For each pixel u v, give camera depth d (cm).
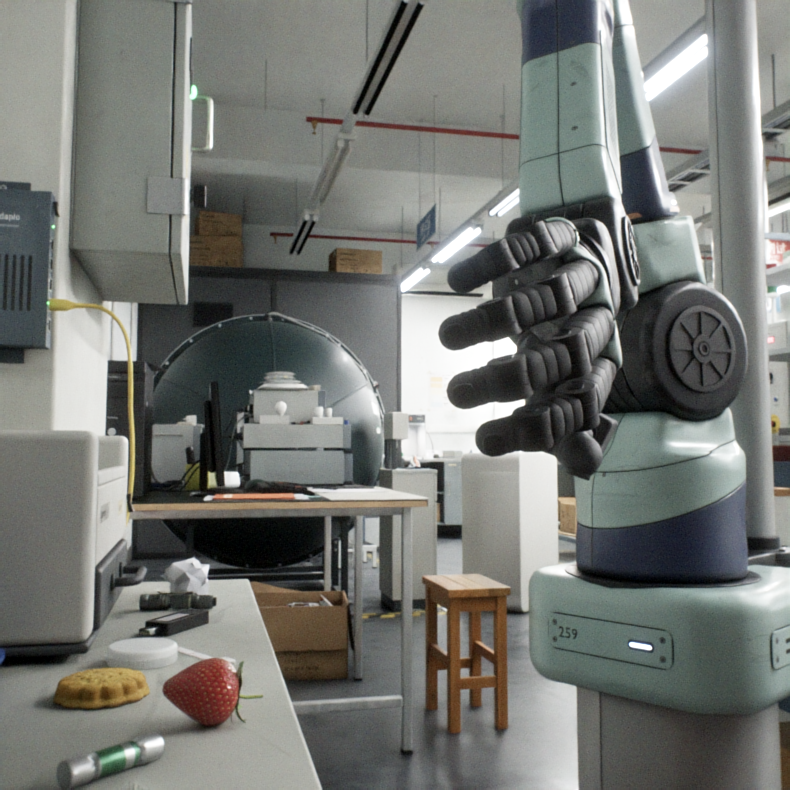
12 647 62.8
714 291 72.8
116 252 115.6
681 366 70.3
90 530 64.7
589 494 73.3
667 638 64.7
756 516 86.3
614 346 37.0
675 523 68.5
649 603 66.2
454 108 598.1
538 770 241.9
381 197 809.9
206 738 47.3
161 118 117.8
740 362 73.2
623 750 69.5
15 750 45.4
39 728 48.9
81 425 129.2
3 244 103.2
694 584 67.7
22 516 63.4
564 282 32.5
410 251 942.4
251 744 46.3
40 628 63.0
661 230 72.3
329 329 753.5
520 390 30.7
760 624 64.2
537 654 73.9
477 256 32.7
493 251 32.6
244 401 471.2
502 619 280.4
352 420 495.9
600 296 36.5
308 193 797.4
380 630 428.2
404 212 861.2
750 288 88.3
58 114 109.0
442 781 233.9
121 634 73.7
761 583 69.3
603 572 71.2
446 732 274.3
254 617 81.2
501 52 513.5
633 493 69.7
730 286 89.0
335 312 756.0
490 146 633.2
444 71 539.4
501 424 31.6
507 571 474.6
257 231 907.1
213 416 255.9
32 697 55.0
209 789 40.2
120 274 130.2
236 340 499.3
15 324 102.7
